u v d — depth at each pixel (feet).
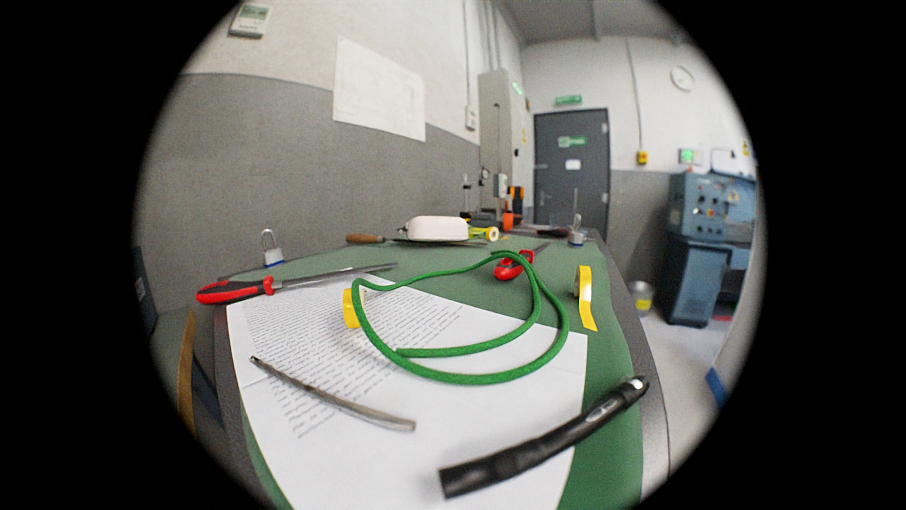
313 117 1.529
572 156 6.766
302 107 1.425
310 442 0.238
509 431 0.281
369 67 1.855
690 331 3.574
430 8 2.384
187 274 0.862
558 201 7.424
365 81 1.861
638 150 5.268
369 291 0.858
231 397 0.272
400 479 0.204
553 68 6.244
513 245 1.606
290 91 1.300
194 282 0.907
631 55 4.460
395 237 2.111
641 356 0.389
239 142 1.080
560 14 4.474
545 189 7.615
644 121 4.995
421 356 0.467
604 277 0.897
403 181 2.563
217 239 1.051
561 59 5.964
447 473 0.190
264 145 1.245
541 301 0.730
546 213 7.783
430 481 0.204
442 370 0.435
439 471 0.194
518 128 4.089
